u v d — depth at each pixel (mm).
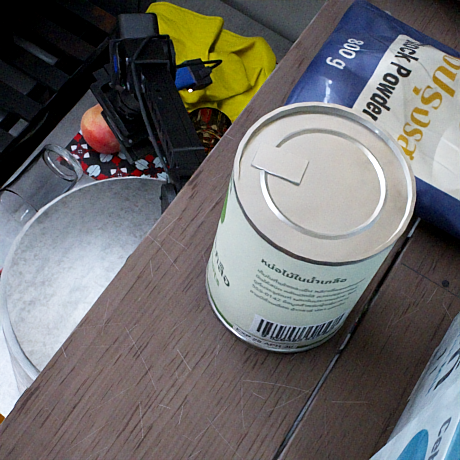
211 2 1622
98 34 1956
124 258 1083
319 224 412
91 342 490
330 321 478
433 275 541
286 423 490
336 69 539
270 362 503
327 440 489
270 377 499
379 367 512
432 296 535
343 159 428
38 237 1104
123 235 1099
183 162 949
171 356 495
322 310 455
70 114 1481
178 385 489
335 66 540
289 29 1640
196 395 488
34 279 1075
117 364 488
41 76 1691
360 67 542
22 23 1732
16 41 1807
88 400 477
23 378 1106
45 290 1067
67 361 484
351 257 404
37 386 476
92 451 467
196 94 1501
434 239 552
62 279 1067
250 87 1536
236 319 489
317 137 431
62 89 1700
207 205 536
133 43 1177
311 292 433
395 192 426
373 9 587
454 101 544
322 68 542
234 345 503
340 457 487
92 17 1764
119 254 1085
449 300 536
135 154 1379
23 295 1071
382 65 540
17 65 1692
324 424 493
